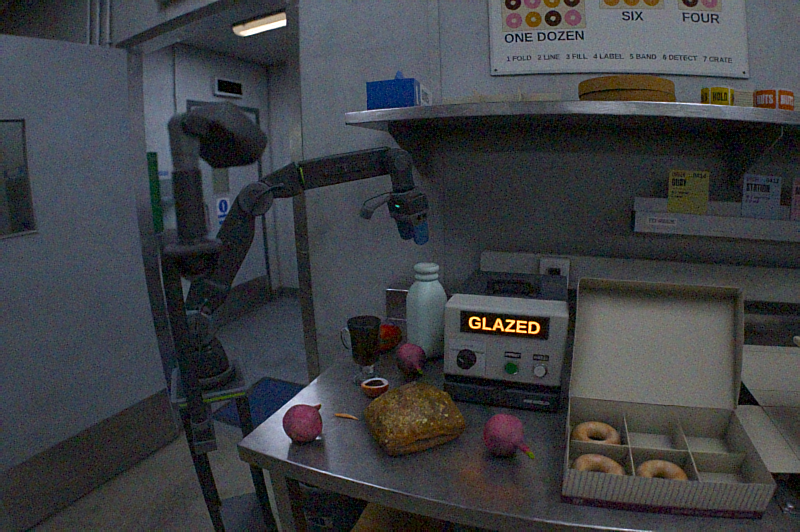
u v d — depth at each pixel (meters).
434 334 1.041
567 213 1.163
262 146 0.456
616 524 0.494
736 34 0.862
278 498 0.766
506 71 1.125
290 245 4.592
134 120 1.803
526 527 0.535
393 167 0.899
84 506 1.504
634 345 0.713
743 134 0.860
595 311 0.759
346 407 0.850
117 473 1.745
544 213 1.188
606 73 1.031
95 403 1.659
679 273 1.043
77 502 1.520
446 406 0.728
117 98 1.652
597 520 0.507
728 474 0.538
